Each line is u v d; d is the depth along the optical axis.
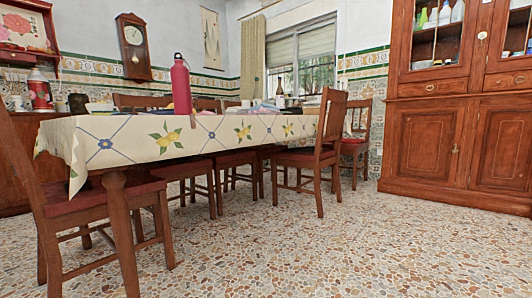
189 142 0.815
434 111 1.763
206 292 0.941
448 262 1.084
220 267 1.100
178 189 2.397
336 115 1.604
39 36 2.045
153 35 2.813
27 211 1.851
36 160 1.825
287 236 1.374
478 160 1.641
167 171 1.315
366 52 2.367
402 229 1.416
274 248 1.249
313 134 1.536
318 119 1.579
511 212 1.555
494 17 1.471
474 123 1.619
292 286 0.961
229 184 2.534
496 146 1.571
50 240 0.746
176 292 0.946
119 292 0.954
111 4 2.452
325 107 1.452
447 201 1.786
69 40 2.221
